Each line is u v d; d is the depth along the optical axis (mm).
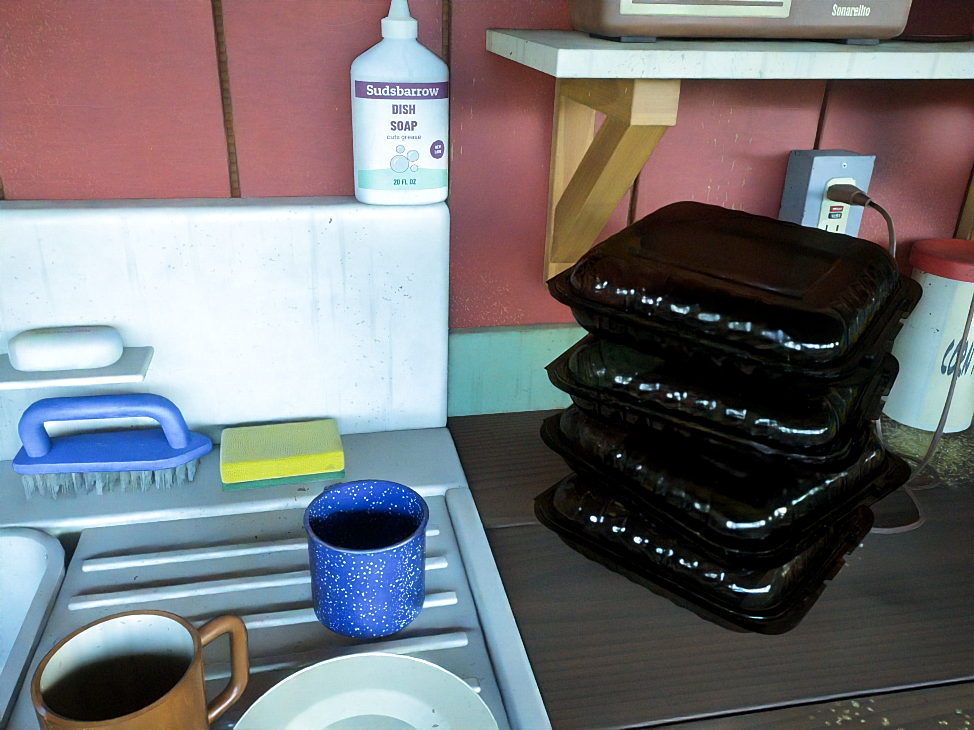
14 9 700
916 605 662
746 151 886
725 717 554
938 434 749
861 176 869
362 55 729
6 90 723
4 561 693
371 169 754
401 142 745
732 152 883
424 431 861
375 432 857
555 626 626
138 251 740
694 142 870
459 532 707
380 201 765
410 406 859
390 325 817
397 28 718
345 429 855
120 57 730
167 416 734
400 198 766
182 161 775
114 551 682
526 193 855
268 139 782
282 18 743
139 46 730
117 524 715
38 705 414
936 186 951
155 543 693
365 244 779
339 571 568
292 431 798
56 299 742
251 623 605
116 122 750
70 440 755
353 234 773
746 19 652
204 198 772
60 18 709
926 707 568
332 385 831
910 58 624
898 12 681
